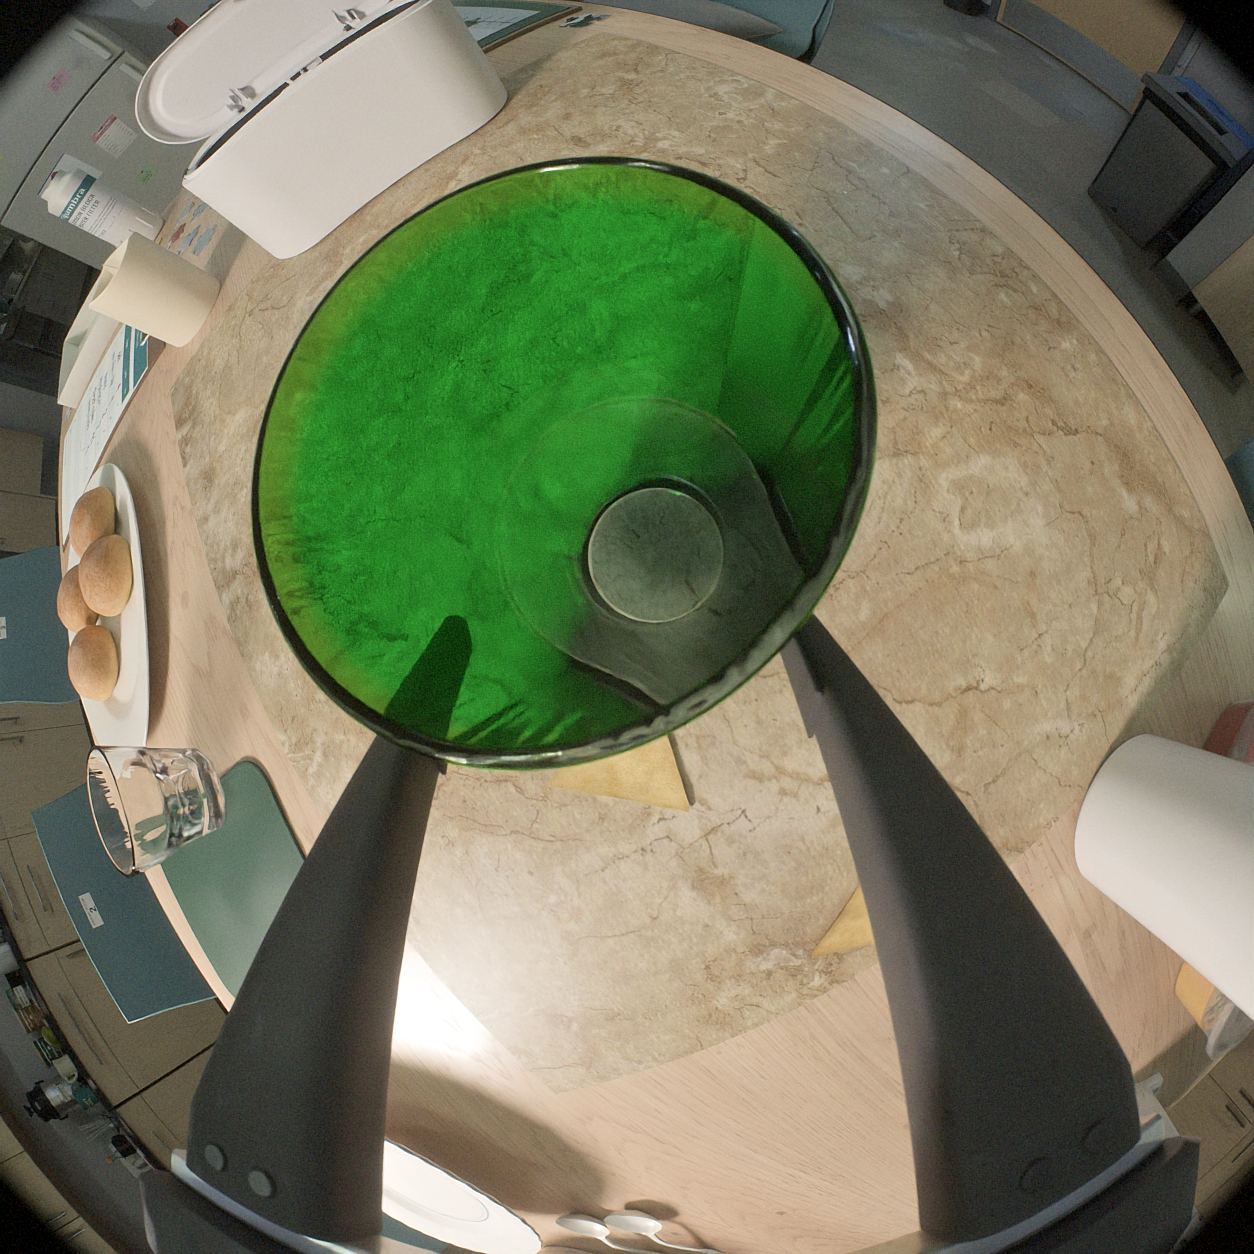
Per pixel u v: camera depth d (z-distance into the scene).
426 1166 0.182
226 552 0.256
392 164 0.220
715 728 0.197
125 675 0.292
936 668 0.179
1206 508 0.140
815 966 0.186
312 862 0.063
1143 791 0.121
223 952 0.270
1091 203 0.666
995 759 0.172
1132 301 0.675
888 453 0.183
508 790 0.214
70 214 0.183
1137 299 0.668
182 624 0.270
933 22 0.685
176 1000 0.362
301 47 0.120
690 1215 0.194
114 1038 0.652
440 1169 0.175
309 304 0.247
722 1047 0.195
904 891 0.051
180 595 0.271
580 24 0.214
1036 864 0.167
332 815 0.071
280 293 0.256
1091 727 0.161
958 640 0.177
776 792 0.192
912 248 0.176
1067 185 0.682
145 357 0.304
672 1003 0.199
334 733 0.234
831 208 0.183
